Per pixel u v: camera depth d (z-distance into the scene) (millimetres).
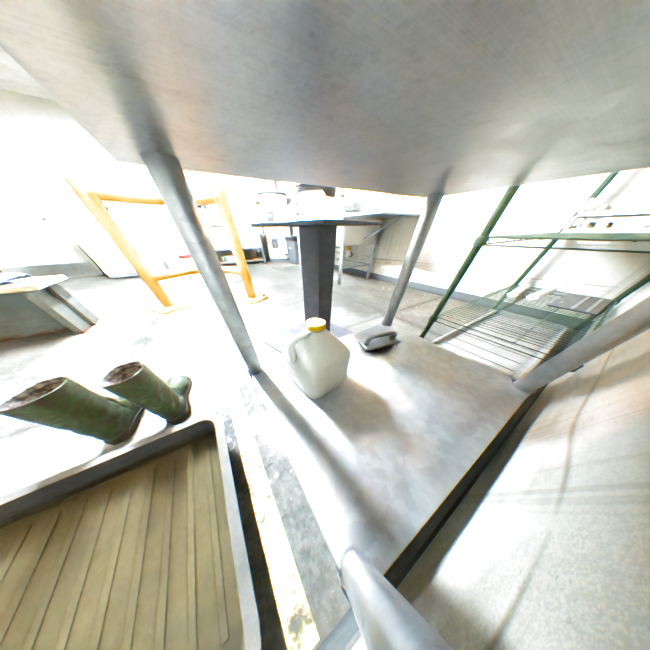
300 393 494
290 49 94
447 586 223
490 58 101
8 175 1944
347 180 344
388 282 2205
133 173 2485
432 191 455
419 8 77
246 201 3302
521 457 357
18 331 1100
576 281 1071
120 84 115
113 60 99
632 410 261
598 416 302
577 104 139
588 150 224
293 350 378
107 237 2256
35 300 978
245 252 3833
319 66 104
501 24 84
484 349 959
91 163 2277
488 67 106
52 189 2253
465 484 407
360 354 646
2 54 1443
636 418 243
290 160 242
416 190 441
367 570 173
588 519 178
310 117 151
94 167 2305
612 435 247
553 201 1029
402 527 270
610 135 187
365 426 409
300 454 360
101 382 429
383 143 198
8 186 1982
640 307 311
